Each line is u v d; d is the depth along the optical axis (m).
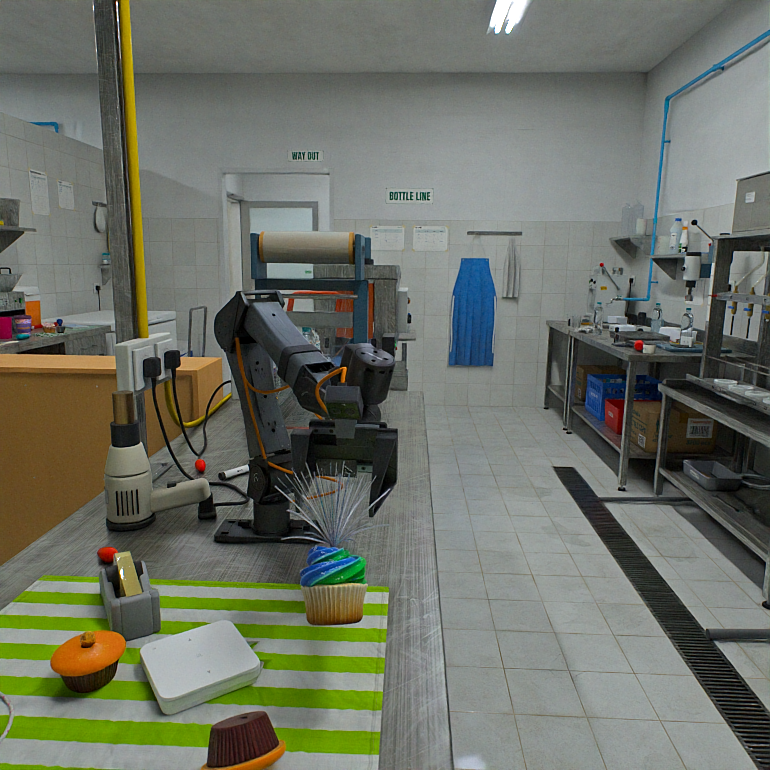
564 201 5.308
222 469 1.431
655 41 4.395
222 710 0.660
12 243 4.059
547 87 5.148
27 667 0.726
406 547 1.048
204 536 1.081
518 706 1.809
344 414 0.761
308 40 4.456
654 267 4.861
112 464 1.084
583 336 4.285
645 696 1.858
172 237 5.522
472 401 5.666
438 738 0.626
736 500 2.863
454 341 5.524
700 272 3.495
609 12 3.903
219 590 0.902
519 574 2.584
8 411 2.225
